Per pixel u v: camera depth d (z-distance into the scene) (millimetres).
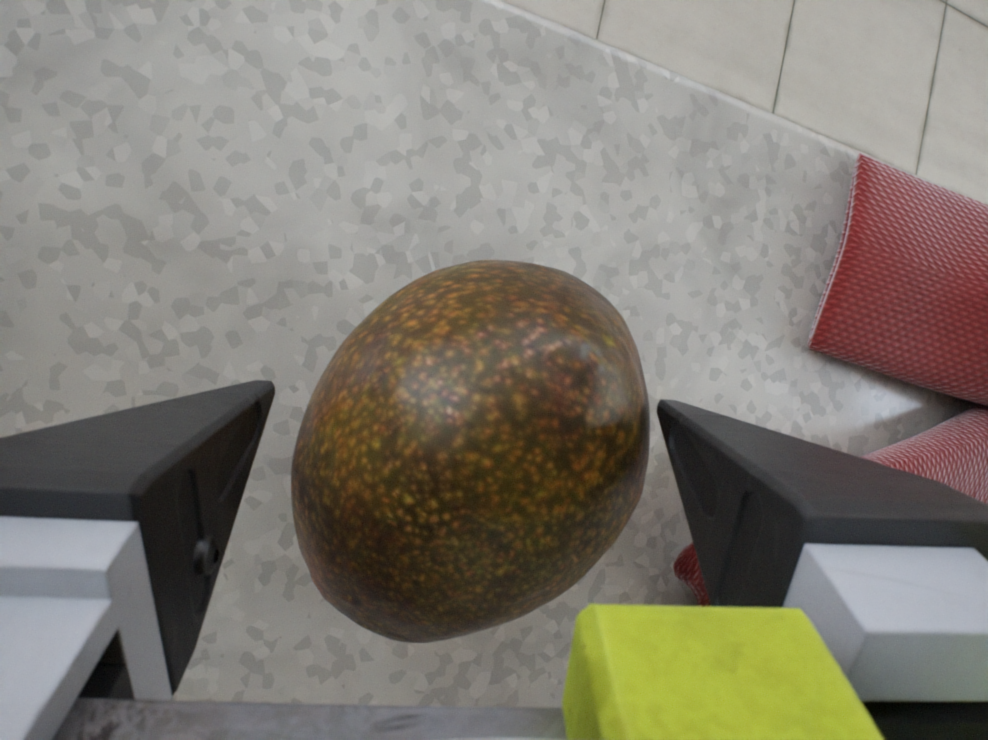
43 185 152
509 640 194
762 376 220
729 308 215
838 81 1358
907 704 77
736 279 215
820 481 90
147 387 161
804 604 80
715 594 106
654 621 60
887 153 1408
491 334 115
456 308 120
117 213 158
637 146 202
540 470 112
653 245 205
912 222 217
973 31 1478
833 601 75
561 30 193
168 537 84
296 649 175
